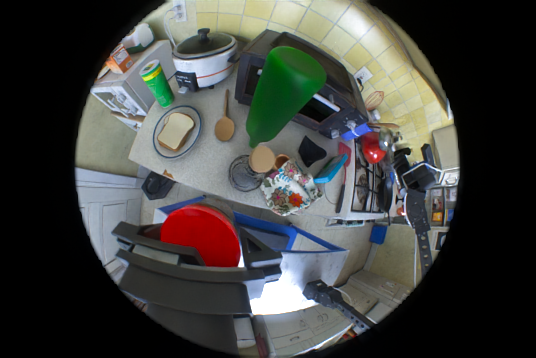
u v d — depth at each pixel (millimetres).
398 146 616
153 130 278
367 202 530
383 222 1604
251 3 147
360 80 346
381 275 1048
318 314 652
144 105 307
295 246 1263
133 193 681
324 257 434
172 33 210
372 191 515
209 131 339
